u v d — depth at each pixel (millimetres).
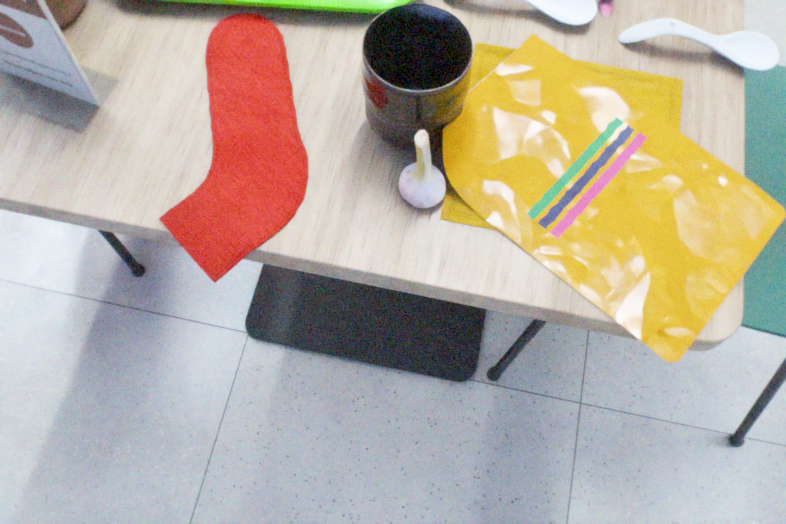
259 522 1171
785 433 1244
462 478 1205
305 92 618
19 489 1185
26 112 605
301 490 1193
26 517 1167
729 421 1252
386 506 1185
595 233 564
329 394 1260
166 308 1320
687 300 543
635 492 1200
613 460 1221
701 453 1228
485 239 563
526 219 568
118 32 642
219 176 579
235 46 634
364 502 1187
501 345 1302
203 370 1274
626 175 586
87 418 1235
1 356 1277
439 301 1318
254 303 1310
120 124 601
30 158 586
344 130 602
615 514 1185
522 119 607
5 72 622
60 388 1256
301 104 612
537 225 566
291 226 565
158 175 582
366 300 1316
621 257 556
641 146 598
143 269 1339
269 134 595
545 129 603
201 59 631
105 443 1219
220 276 554
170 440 1223
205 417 1240
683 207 576
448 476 1206
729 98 623
